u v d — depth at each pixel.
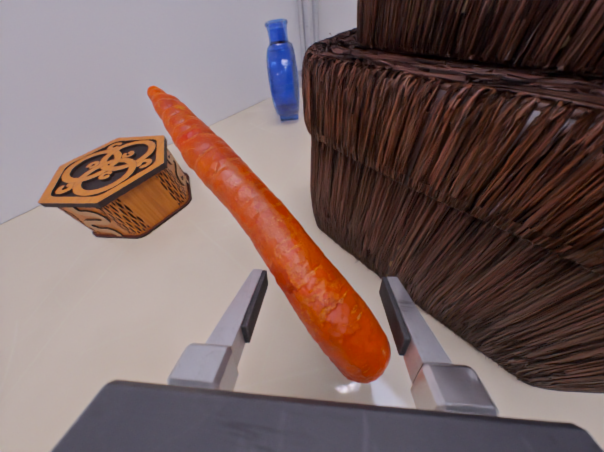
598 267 0.059
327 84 0.098
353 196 0.133
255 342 0.157
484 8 0.060
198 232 0.232
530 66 0.061
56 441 0.133
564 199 0.056
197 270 0.201
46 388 0.152
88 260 0.223
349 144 0.106
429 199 0.094
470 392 0.052
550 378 0.102
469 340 0.135
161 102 0.095
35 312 0.191
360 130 0.096
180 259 0.212
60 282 0.209
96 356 0.162
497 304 0.098
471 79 0.065
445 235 0.098
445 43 0.071
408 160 0.085
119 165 0.231
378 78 0.080
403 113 0.077
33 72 0.236
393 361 0.141
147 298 0.189
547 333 0.088
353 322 0.076
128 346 0.164
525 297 0.086
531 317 0.089
